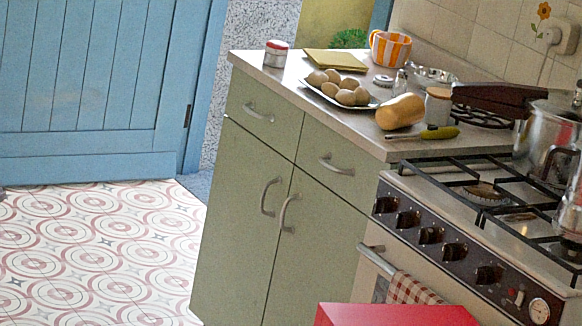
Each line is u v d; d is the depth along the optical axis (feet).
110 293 13.118
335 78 10.918
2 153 14.918
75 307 12.729
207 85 16.079
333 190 10.401
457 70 11.634
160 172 15.910
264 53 11.292
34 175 15.124
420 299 8.916
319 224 10.573
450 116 10.609
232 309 11.723
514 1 11.173
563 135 9.367
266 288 11.250
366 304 8.221
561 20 10.567
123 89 15.377
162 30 15.328
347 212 10.254
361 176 10.092
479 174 9.514
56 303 12.742
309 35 20.915
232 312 11.724
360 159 10.097
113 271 13.585
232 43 16.132
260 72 11.110
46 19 14.587
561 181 9.456
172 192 15.811
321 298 10.576
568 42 10.521
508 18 11.239
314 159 10.607
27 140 15.006
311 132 10.632
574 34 10.519
